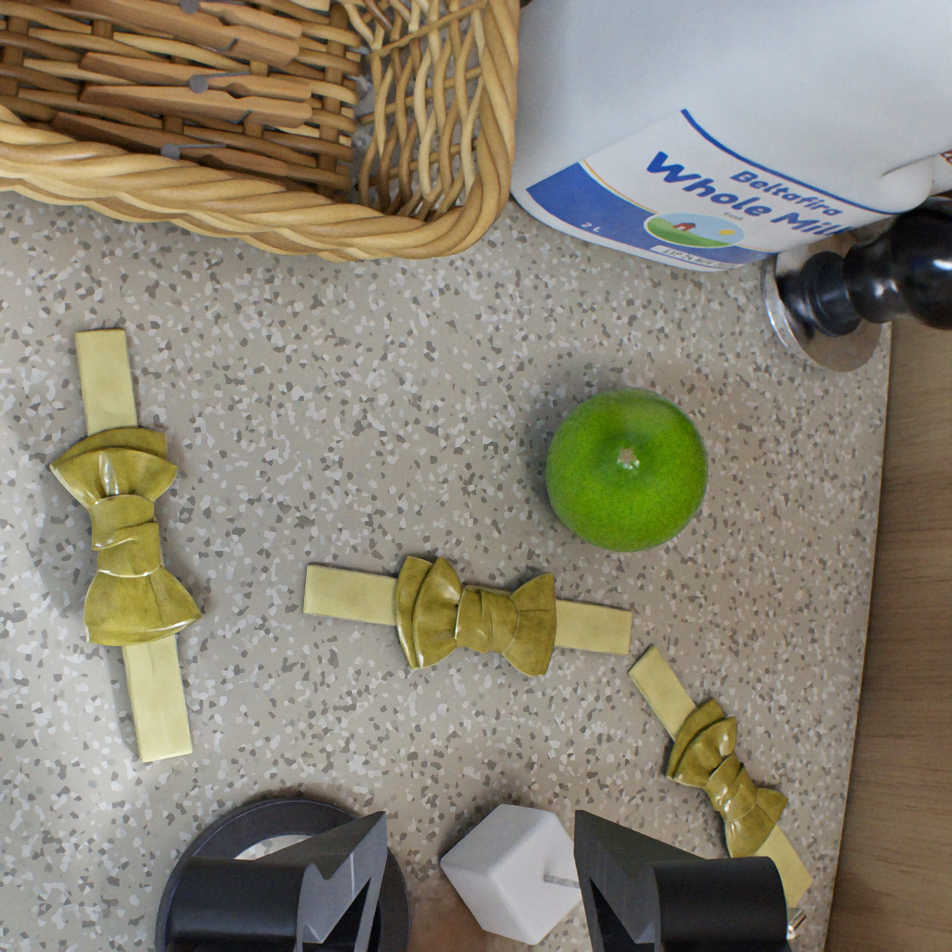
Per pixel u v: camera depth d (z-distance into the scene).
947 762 0.479
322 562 0.414
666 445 0.404
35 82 0.366
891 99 0.319
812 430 0.512
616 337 0.468
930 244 0.433
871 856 0.504
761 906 0.190
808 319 0.498
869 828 0.508
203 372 0.397
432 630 0.423
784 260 0.493
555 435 0.430
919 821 0.485
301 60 0.406
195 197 0.324
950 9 0.286
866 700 0.522
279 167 0.389
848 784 0.522
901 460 0.525
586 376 0.461
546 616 0.442
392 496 0.426
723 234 0.433
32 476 0.373
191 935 0.199
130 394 0.384
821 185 0.382
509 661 0.436
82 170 0.310
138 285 0.388
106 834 0.382
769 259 0.501
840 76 0.317
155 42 0.383
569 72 0.402
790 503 0.506
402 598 0.421
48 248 0.375
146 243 0.389
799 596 0.507
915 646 0.503
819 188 0.385
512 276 0.448
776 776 0.501
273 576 0.407
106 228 0.383
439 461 0.434
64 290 0.378
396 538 0.426
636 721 0.469
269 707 0.406
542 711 0.451
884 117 0.330
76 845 0.378
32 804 0.372
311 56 0.406
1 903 0.368
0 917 0.368
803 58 0.319
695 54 0.349
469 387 0.439
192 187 0.323
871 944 0.494
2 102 0.361
